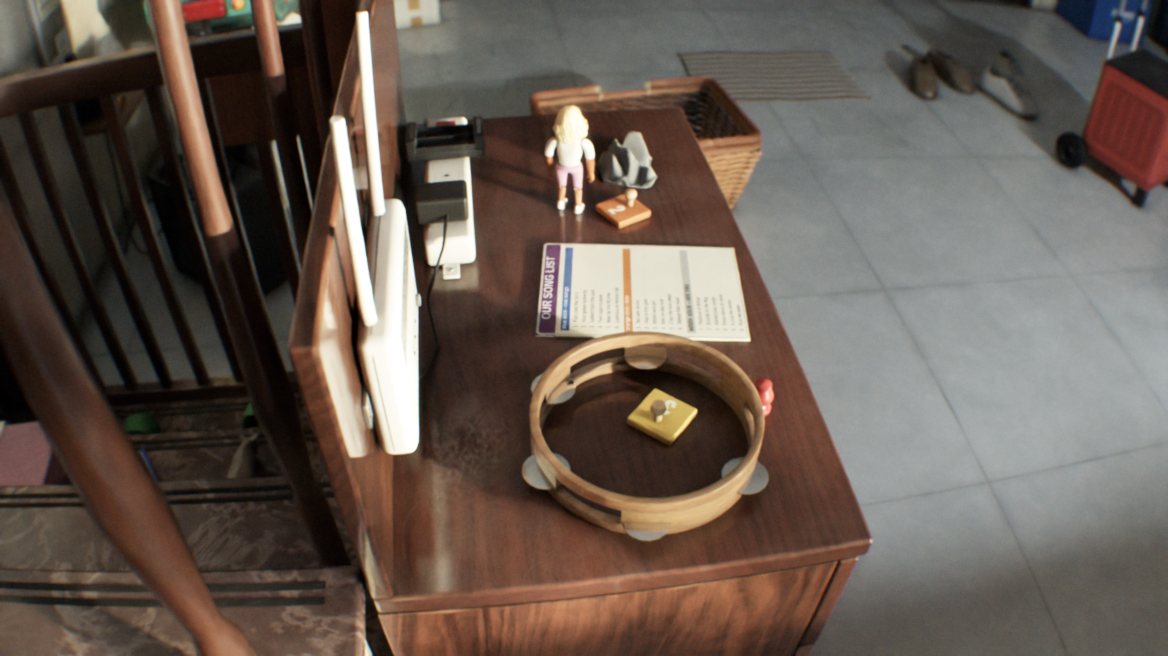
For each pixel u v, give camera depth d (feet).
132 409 4.798
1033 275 6.727
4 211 0.799
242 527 2.832
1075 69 10.261
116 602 1.937
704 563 2.161
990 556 4.690
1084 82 9.947
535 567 2.157
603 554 2.186
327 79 3.173
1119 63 7.226
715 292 2.947
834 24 10.688
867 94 9.089
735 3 11.097
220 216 1.722
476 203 3.361
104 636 1.860
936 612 4.432
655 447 2.455
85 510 2.840
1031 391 5.710
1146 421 5.441
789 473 2.377
